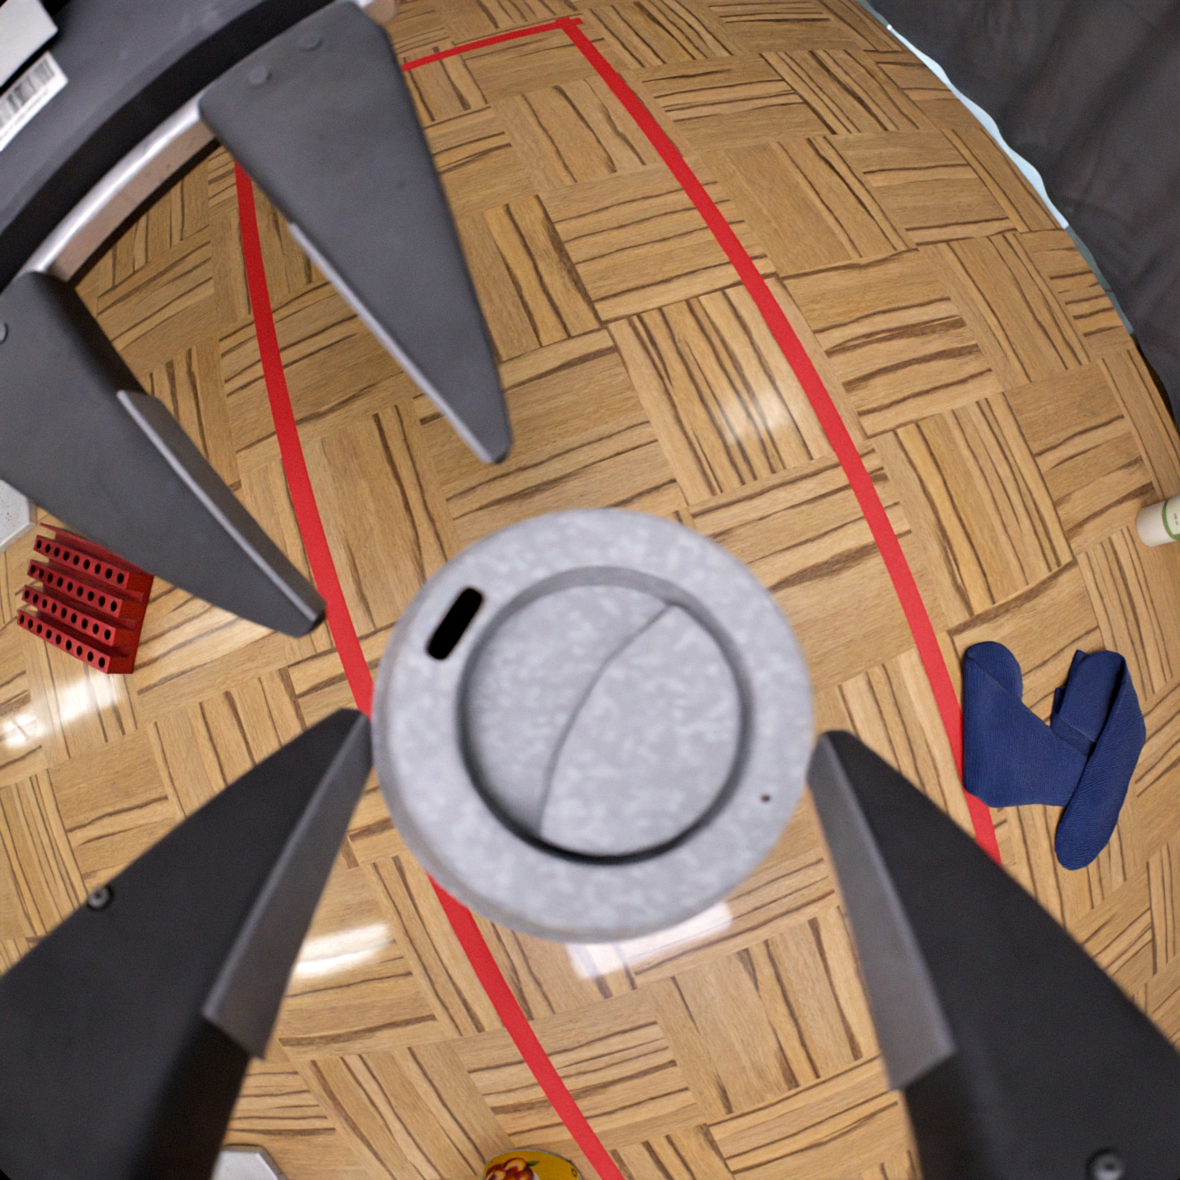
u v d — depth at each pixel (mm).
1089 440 356
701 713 85
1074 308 372
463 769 75
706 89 400
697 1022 312
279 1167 290
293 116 72
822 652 340
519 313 370
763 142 391
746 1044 308
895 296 371
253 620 93
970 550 347
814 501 352
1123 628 338
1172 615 338
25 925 315
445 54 412
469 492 355
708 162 387
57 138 54
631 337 367
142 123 65
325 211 79
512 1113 303
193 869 58
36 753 336
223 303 379
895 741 333
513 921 84
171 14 53
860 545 348
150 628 347
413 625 80
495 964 319
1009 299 372
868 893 66
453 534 352
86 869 324
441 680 78
